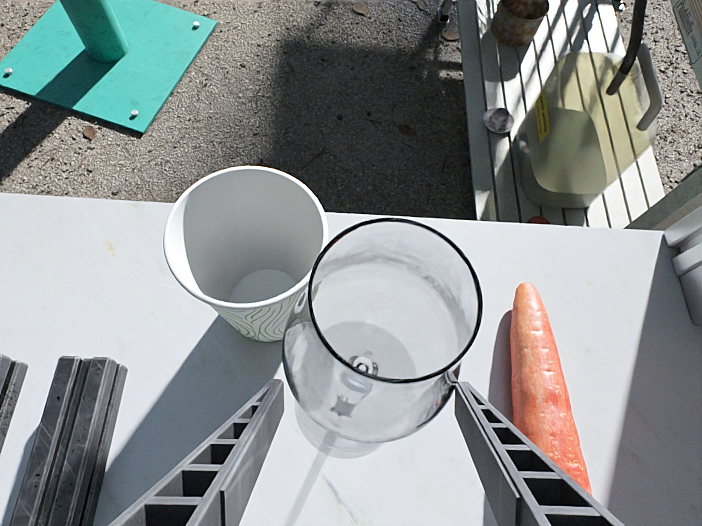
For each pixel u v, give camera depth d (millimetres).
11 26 1498
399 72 1545
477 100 1285
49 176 1291
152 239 341
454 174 1395
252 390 303
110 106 1387
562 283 350
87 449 255
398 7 1671
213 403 298
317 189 1338
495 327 332
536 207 1157
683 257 352
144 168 1324
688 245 360
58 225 340
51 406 262
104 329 312
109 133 1363
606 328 338
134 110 1375
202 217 252
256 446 135
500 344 328
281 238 293
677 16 496
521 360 298
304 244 279
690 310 346
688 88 1608
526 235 365
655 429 312
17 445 280
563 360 326
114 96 1403
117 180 1302
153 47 1493
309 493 281
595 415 312
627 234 372
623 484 296
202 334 315
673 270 362
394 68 1551
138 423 290
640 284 355
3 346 303
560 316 339
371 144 1417
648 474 300
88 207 347
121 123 1365
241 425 140
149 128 1381
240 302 320
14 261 326
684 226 353
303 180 1347
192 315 320
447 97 1516
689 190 462
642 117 934
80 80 1417
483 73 1329
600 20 1458
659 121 1538
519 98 1299
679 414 317
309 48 1559
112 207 349
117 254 334
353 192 1343
